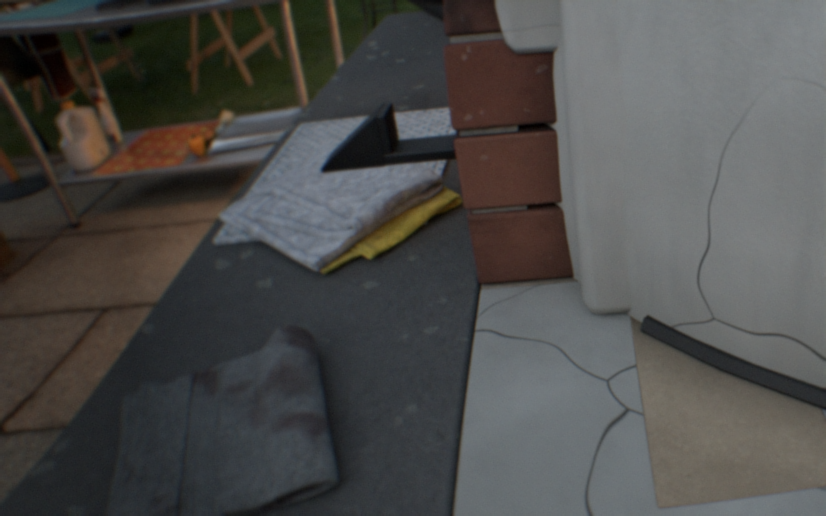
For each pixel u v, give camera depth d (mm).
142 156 2650
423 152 530
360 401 453
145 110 3789
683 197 447
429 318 532
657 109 435
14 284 2213
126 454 380
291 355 450
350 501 383
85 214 2676
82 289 2197
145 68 4568
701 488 405
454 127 496
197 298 542
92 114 2545
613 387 477
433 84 976
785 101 387
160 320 514
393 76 1013
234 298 544
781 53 381
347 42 4767
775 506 396
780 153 398
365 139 515
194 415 412
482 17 478
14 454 1556
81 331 1996
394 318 530
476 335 519
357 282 569
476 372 485
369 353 495
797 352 456
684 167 437
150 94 4050
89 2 2440
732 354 488
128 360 471
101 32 5350
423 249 613
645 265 498
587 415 455
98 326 2022
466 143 503
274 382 433
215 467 377
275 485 372
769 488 406
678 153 437
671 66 421
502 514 386
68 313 2075
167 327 507
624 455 427
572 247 558
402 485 396
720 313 474
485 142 505
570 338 519
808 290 427
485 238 546
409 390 465
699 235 452
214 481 369
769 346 465
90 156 2527
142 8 2258
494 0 479
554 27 477
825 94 376
